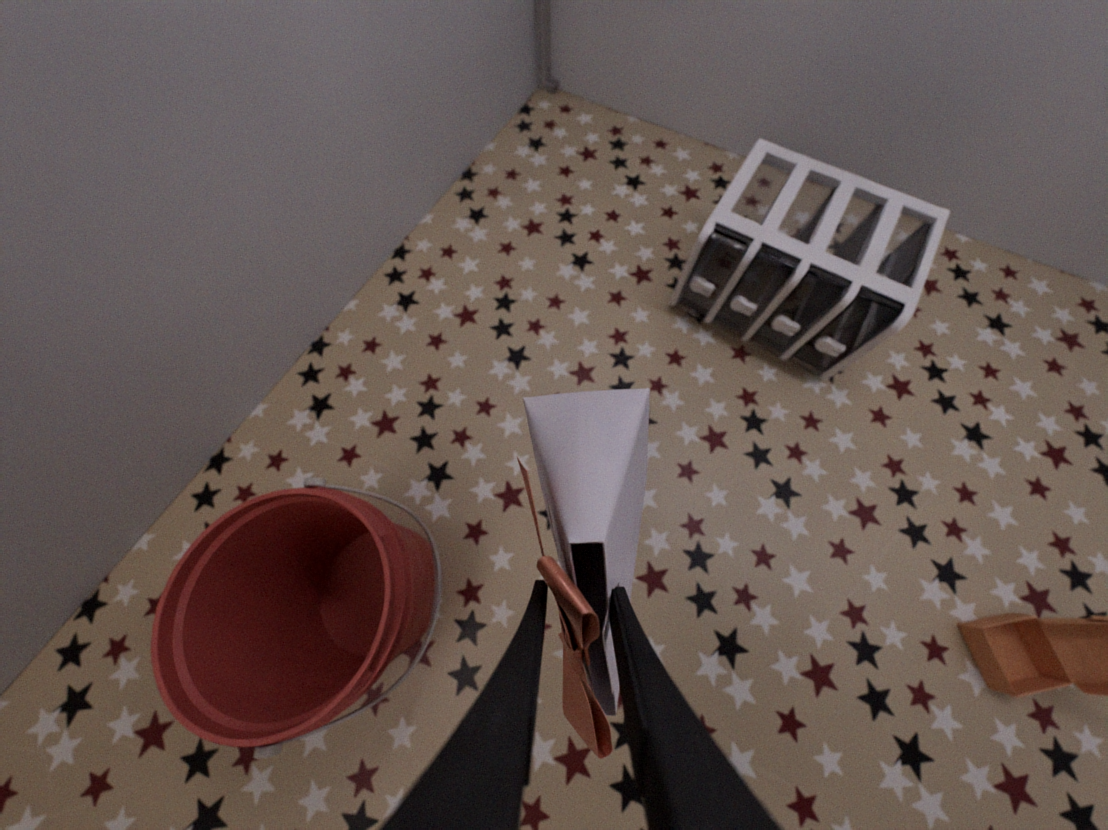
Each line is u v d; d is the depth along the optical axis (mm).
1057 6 448
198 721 272
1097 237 589
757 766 418
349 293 619
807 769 417
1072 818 403
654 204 696
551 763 420
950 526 503
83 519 434
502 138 757
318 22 412
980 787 412
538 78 787
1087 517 506
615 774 417
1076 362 584
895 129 602
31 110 281
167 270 396
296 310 549
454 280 641
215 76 360
